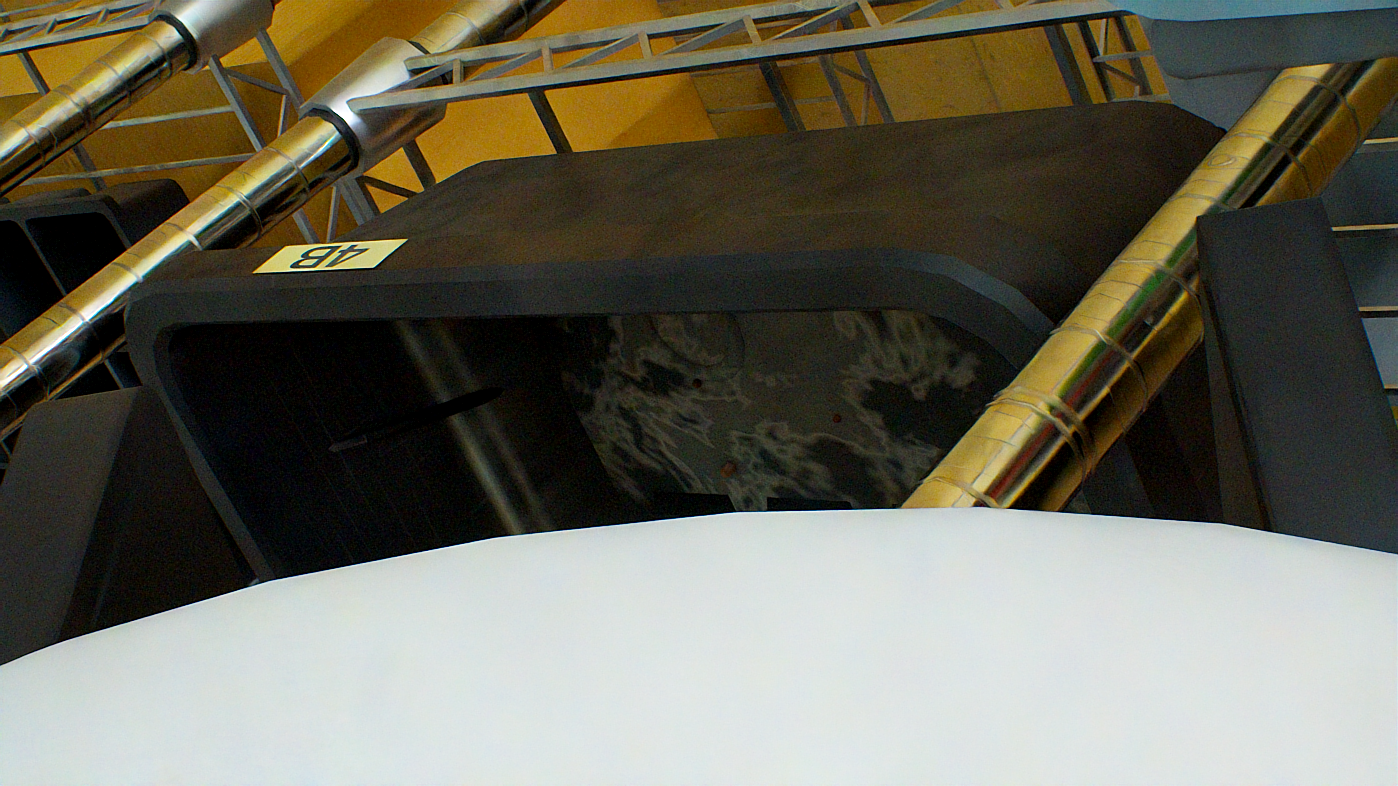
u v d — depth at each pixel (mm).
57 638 74
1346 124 532
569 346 863
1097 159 604
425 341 847
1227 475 81
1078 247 569
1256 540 52
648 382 846
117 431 82
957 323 535
